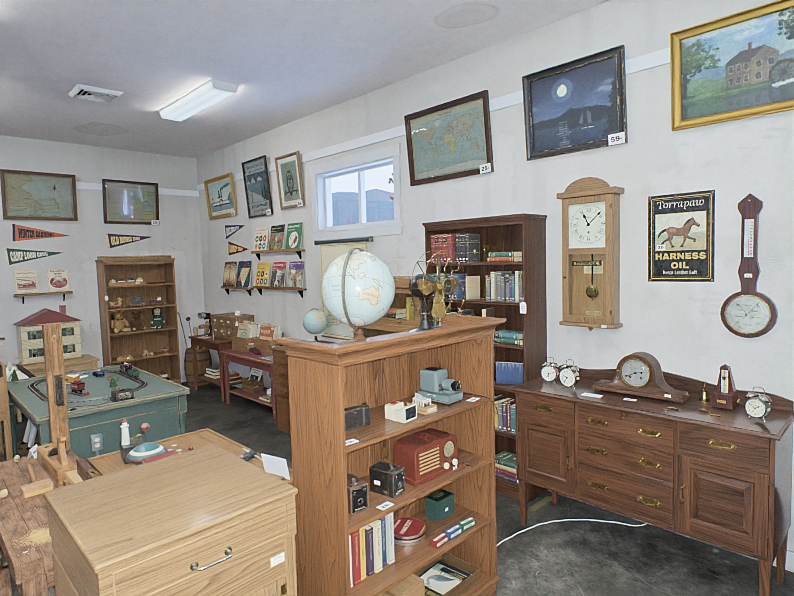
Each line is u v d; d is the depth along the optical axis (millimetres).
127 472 1631
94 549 1190
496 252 3647
